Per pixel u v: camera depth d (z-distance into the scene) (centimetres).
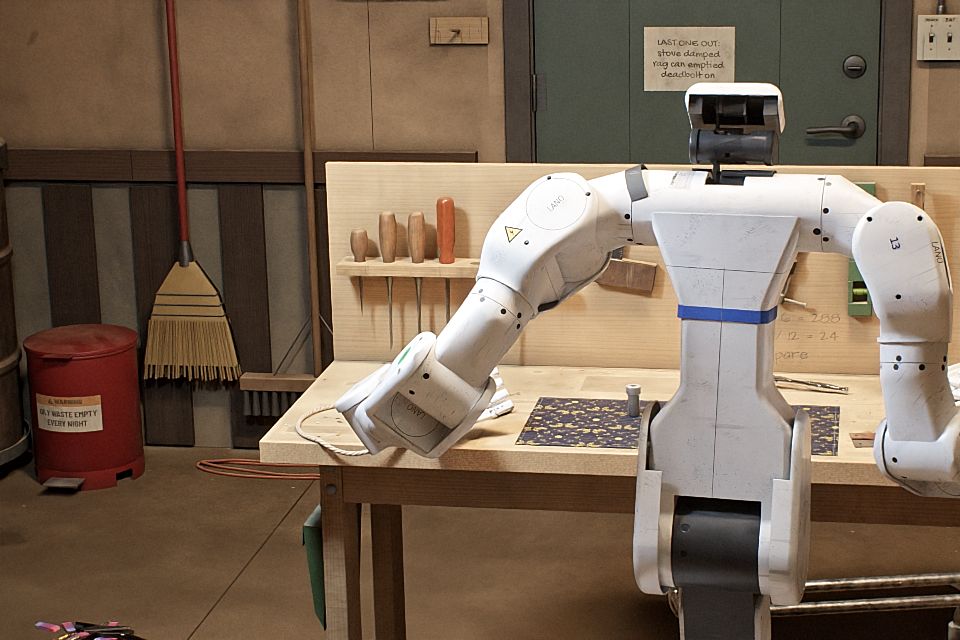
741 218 265.8
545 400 340.7
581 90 553.1
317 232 574.7
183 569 505.7
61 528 536.4
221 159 572.4
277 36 564.4
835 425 323.7
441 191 356.9
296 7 561.3
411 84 560.9
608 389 346.6
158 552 517.5
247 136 573.3
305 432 327.2
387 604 370.7
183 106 574.5
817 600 477.0
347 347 367.5
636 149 554.5
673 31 544.5
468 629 465.2
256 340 586.3
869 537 515.7
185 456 592.4
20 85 581.8
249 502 552.4
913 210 258.1
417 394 268.9
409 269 354.3
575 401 339.7
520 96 554.4
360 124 566.4
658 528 272.3
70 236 588.7
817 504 317.0
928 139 539.2
